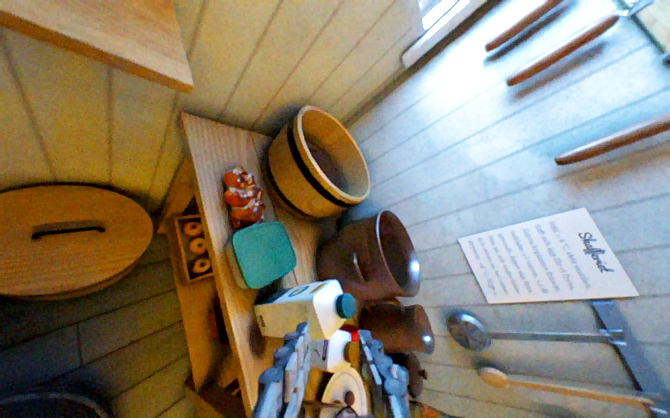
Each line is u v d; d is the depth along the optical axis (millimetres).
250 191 410
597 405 399
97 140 435
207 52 350
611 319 373
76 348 603
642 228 350
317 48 417
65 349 588
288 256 413
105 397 609
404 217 619
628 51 344
